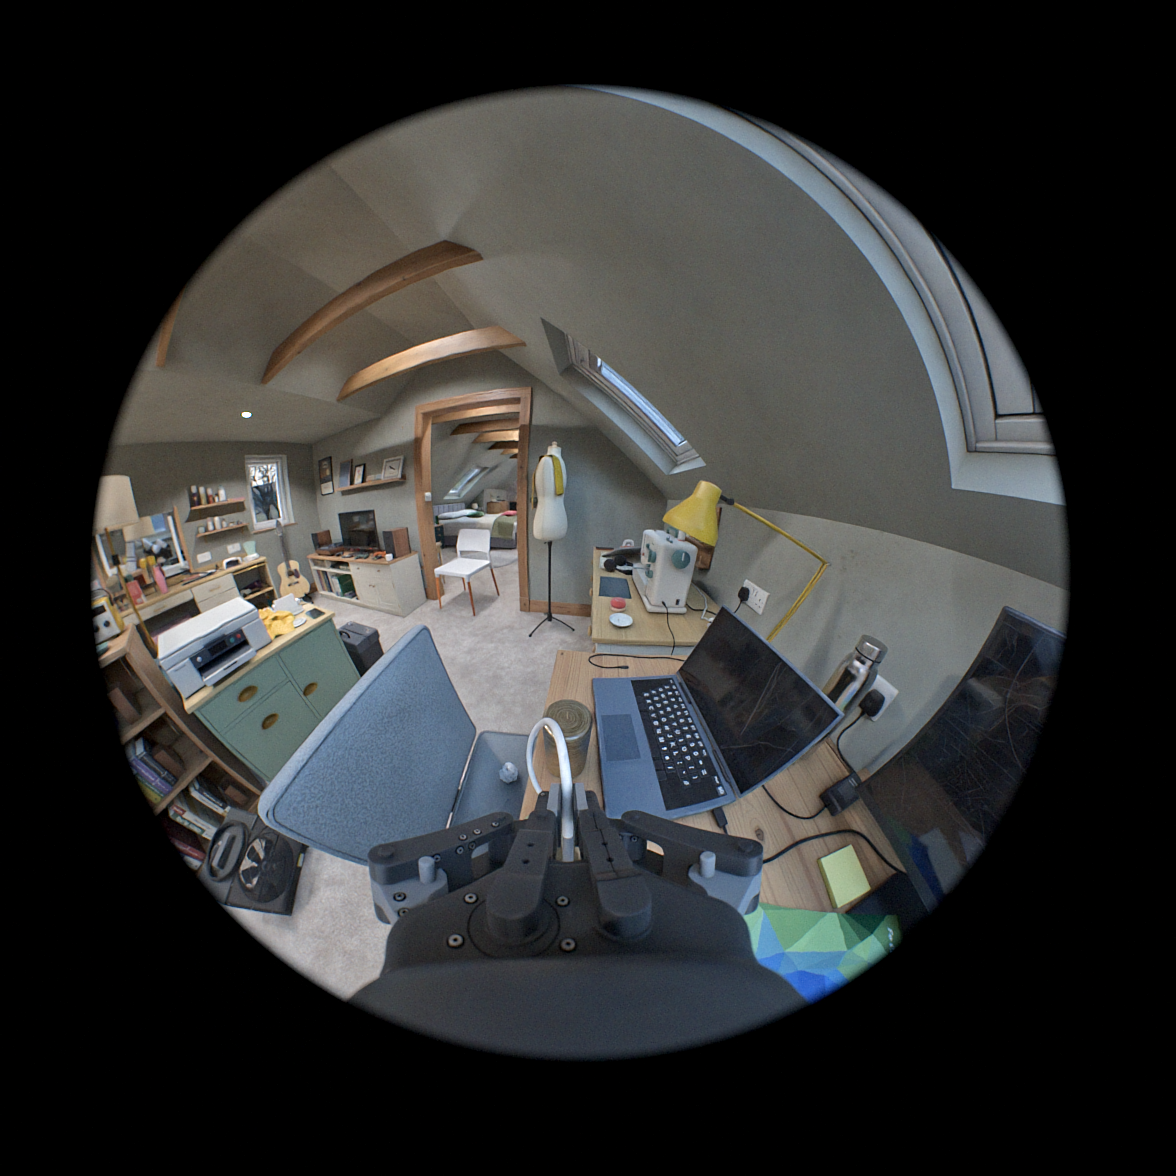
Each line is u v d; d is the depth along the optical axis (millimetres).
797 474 393
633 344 469
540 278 366
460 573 1898
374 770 187
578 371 1096
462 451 3447
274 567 1380
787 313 133
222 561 717
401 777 233
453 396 1521
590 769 297
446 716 418
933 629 120
